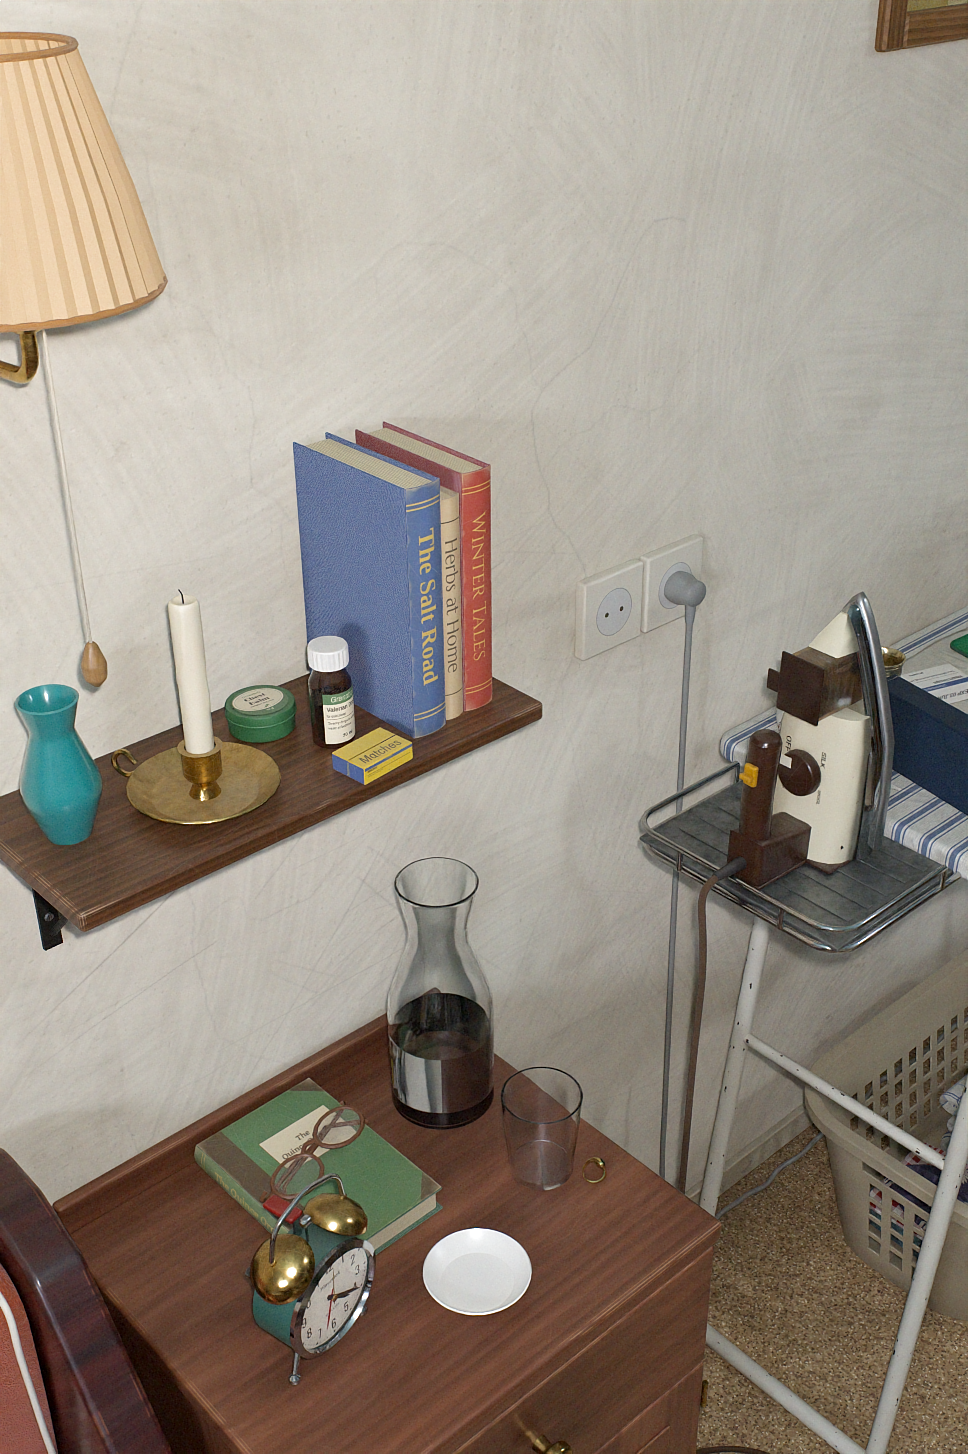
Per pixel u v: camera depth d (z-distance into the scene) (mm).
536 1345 1282
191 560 1245
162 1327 1300
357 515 1221
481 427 1402
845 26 1529
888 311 1752
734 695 1829
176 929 1379
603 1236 1378
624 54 1353
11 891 1246
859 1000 2353
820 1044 2320
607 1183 1431
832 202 1616
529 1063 1826
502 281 1355
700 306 1538
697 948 1983
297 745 1263
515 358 1399
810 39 1503
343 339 1264
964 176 1754
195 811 1177
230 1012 1463
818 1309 2086
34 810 1121
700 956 1465
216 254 1159
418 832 1546
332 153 1193
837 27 1522
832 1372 2003
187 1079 1457
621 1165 1449
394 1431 1216
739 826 1439
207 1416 1239
